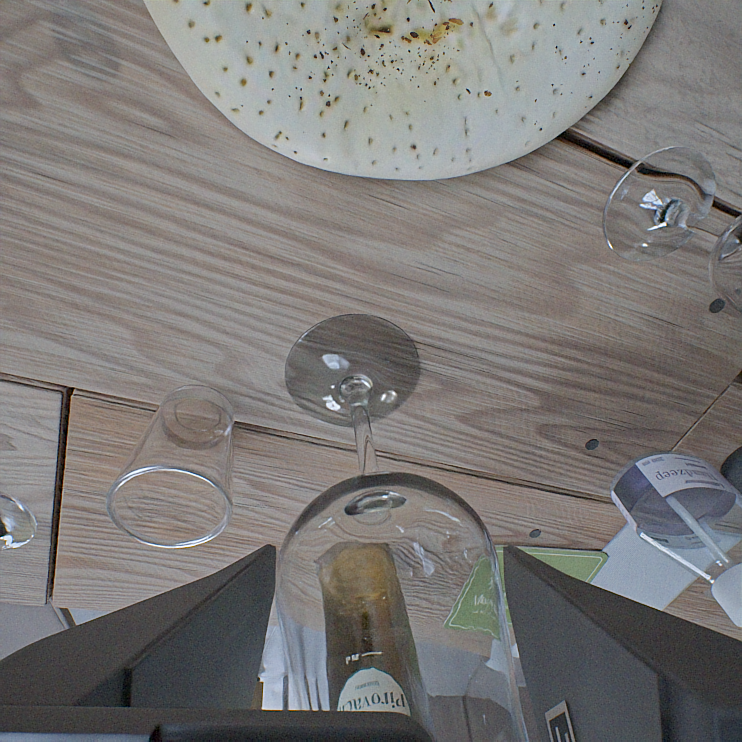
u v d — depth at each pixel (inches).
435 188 7.68
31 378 8.84
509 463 11.24
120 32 6.16
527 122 6.61
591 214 8.23
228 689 3.79
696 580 15.04
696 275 9.13
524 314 9.13
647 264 8.87
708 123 7.64
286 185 7.39
